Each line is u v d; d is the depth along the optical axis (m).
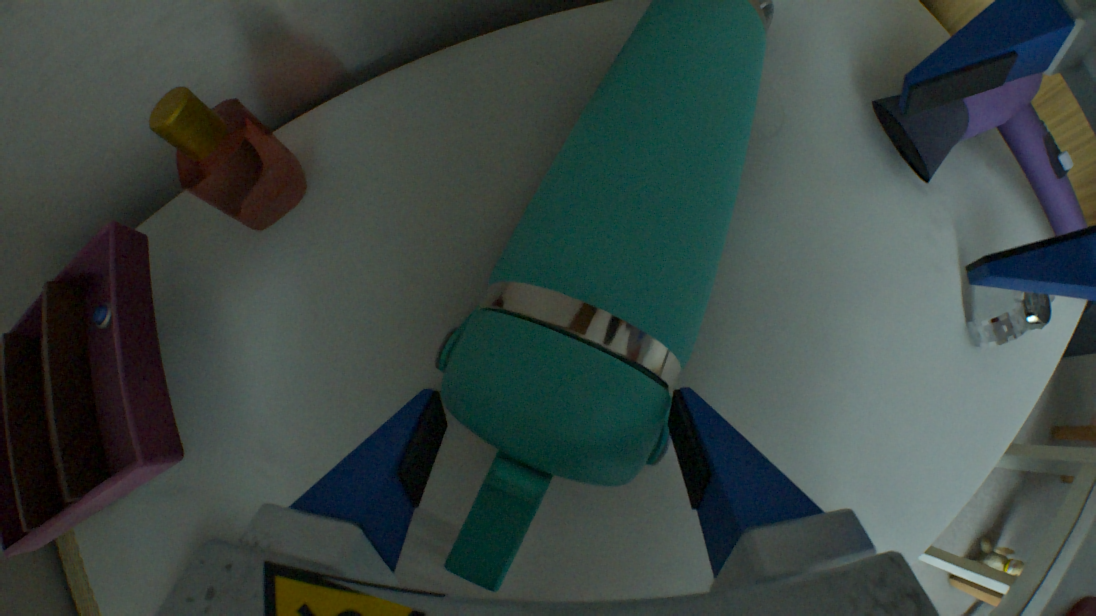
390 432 0.087
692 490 0.081
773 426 0.166
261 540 0.051
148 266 0.134
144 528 0.142
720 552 0.065
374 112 0.205
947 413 0.165
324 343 0.173
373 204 0.190
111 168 0.159
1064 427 0.786
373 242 0.185
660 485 0.160
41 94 0.092
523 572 0.150
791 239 0.188
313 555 0.051
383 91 0.209
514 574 0.150
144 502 0.146
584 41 0.219
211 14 0.131
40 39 0.074
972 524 0.776
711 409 0.092
